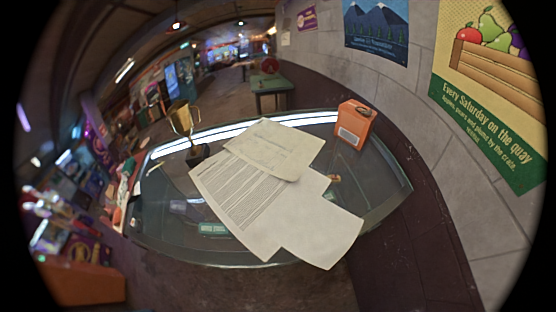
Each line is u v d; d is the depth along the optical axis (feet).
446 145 0.349
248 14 6.593
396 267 0.728
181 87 9.164
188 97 10.246
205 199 0.994
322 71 2.690
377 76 1.220
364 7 0.497
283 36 4.369
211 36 11.886
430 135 0.593
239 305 1.520
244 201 0.998
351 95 2.006
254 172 1.196
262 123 1.749
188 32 5.665
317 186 1.077
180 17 1.774
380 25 0.549
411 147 0.956
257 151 1.383
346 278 2.092
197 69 18.257
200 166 1.192
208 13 3.658
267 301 1.770
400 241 0.925
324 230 0.809
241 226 0.853
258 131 1.628
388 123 1.325
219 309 1.188
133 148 4.159
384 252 1.214
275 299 1.840
